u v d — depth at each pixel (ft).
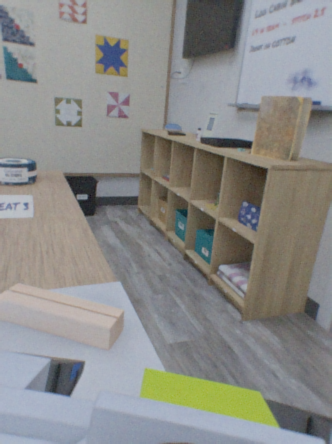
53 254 1.986
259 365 4.889
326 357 5.195
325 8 5.625
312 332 5.753
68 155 10.707
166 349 5.032
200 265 7.232
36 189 3.341
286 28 6.406
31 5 9.186
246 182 6.424
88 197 10.280
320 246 5.902
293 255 5.763
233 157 5.820
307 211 5.542
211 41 8.410
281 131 5.430
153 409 0.215
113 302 1.551
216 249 6.700
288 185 5.225
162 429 0.206
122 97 10.704
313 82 5.850
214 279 6.703
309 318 6.141
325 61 5.627
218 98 8.734
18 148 10.148
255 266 5.541
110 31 10.011
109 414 0.207
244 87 7.626
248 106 7.161
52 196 3.152
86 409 0.262
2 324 1.351
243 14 7.663
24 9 9.162
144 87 10.853
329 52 5.557
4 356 0.332
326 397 4.472
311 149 5.991
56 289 1.620
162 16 10.380
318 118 5.833
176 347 5.092
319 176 5.383
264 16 6.956
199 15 8.918
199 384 0.263
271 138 5.593
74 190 10.017
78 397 1.050
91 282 1.713
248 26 7.436
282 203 5.302
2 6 8.945
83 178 10.790
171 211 8.870
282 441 0.211
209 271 6.876
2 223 2.396
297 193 5.341
